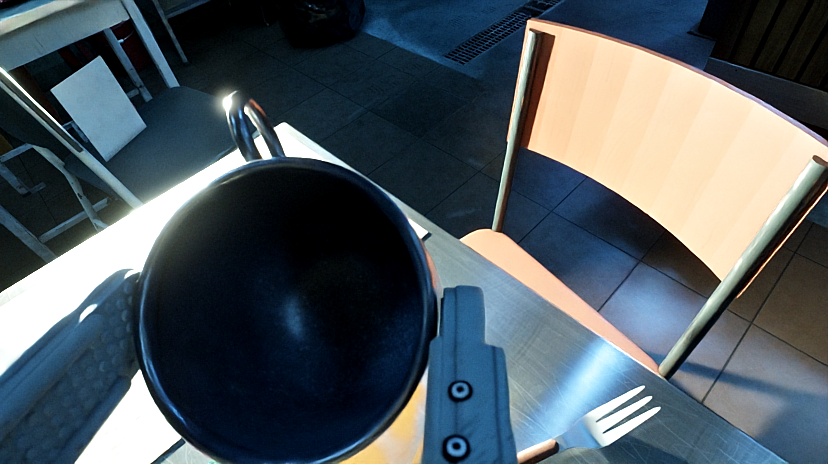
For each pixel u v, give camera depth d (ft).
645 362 2.211
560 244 4.541
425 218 1.654
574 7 7.700
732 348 3.677
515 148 2.391
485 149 5.589
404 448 1.152
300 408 0.541
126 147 3.894
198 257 0.484
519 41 7.165
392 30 7.868
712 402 3.430
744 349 3.661
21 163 6.519
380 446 1.161
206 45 8.302
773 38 4.348
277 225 0.582
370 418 0.415
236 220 0.504
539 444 1.081
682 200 1.831
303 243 0.627
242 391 0.511
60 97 3.346
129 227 1.794
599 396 1.183
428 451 0.270
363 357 0.614
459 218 4.910
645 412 1.145
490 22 7.671
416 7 8.350
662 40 6.747
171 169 3.624
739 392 3.453
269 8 8.597
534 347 1.290
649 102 1.798
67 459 0.344
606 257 4.382
